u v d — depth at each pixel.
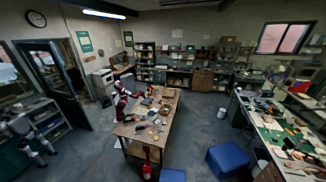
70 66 4.653
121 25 4.545
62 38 2.701
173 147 2.333
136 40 4.661
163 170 1.678
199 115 3.181
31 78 2.277
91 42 3.467
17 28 2.017
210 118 3.065
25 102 2.239
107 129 2.800
